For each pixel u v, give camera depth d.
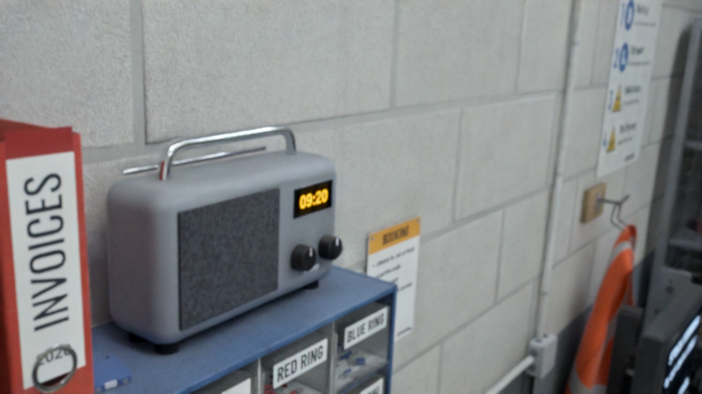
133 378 0.584
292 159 0.735
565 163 1.698
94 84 0.639
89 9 0.621
